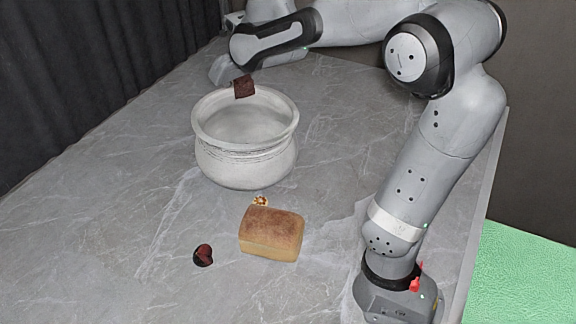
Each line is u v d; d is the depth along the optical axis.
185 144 1.505
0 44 1.180
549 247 2.172
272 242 1.076
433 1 0.645
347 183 1.367
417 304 0.978
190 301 1.068
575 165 1.908
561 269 2.078
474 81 0.625
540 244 2.186
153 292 1.086
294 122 1.196
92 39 1.450
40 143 1.398
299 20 0.752
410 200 0.750
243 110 1.386
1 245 1.191
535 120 1.864
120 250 1.179
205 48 2.008
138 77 1.714
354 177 1.386
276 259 1.124
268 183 1.221
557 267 2.087
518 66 1.759
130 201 1.310
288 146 1.225
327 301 1.068
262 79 1.813
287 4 0.904
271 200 1.314
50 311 1.048
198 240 1.204
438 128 0.663
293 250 1.087
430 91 0.615
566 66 1.678
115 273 1.126
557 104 1.782
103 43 1.490
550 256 2.133
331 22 0.734
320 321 1.030
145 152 1.474
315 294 1.082
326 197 1.323
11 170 1.330
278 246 1.077
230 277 1.118
